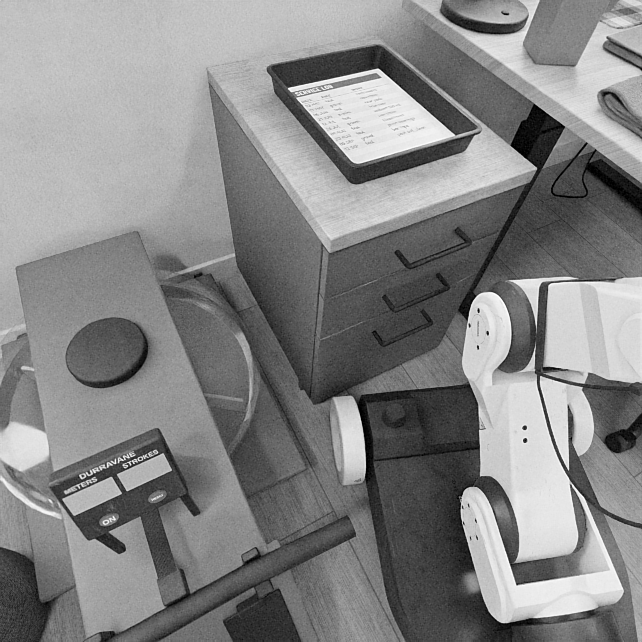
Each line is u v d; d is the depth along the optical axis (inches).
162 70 33.33
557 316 22.15
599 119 26.10
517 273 57.86
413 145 28.80
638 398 48.35
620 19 34.59
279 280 37.51
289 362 46.30
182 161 40.06
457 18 32.08
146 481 21.03
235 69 33.90
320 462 42.58
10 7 26.41
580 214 65.24
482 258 36.08
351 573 37.40
